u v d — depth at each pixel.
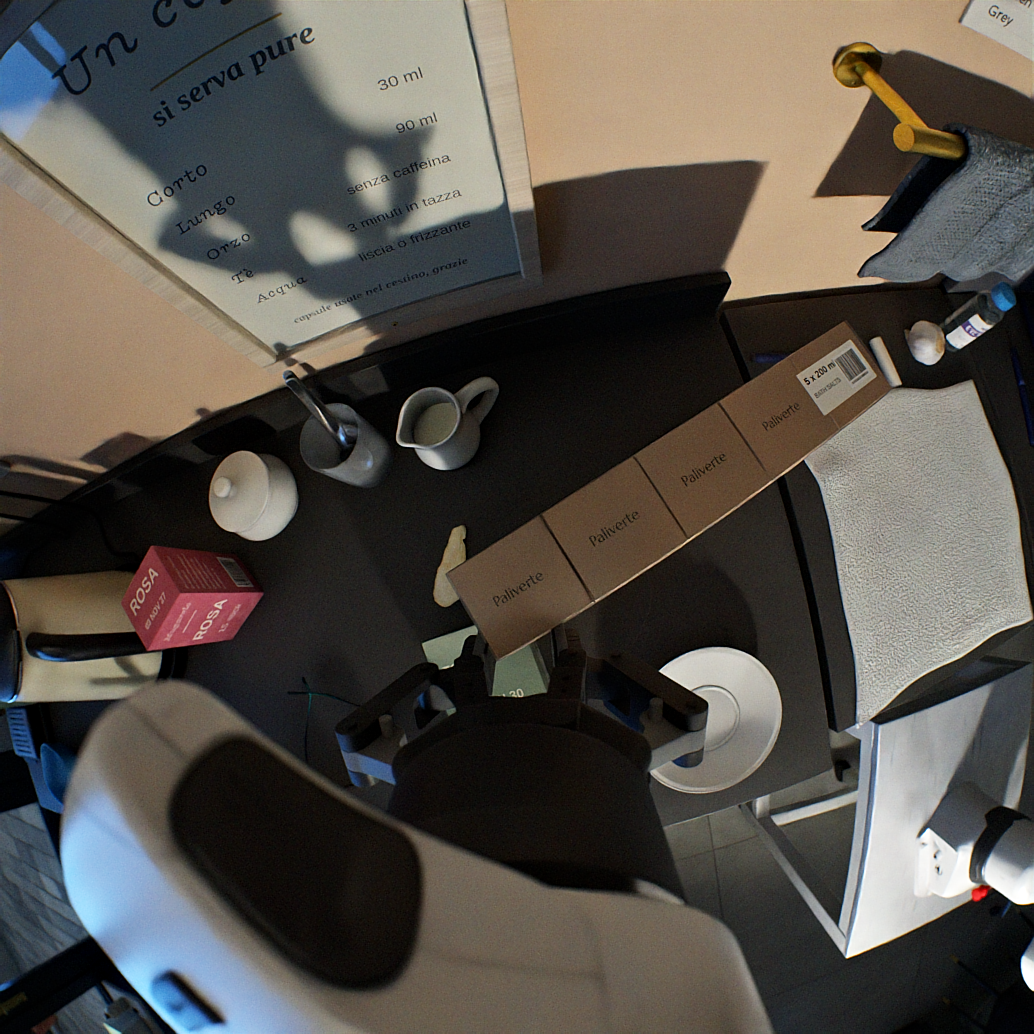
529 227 0.263
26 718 0.406
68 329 0.207
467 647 0.218
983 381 0.395
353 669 0.415
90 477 0.415
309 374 0.398
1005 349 0.391
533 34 0.141
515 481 0.426
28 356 0.203
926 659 0.356
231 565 0.417
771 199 0.281
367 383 0.417
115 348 0.251
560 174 0.241
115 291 0.203
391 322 0.329
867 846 0.472
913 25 0.104
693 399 0.421
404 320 0.332
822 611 0.382
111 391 0.295
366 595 0.424
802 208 0.291
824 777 1.131
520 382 0.439
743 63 0.160
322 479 0.445
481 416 0.408
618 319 0.410
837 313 0.420
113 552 0.455
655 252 0.340
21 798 0.934
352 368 0.393
